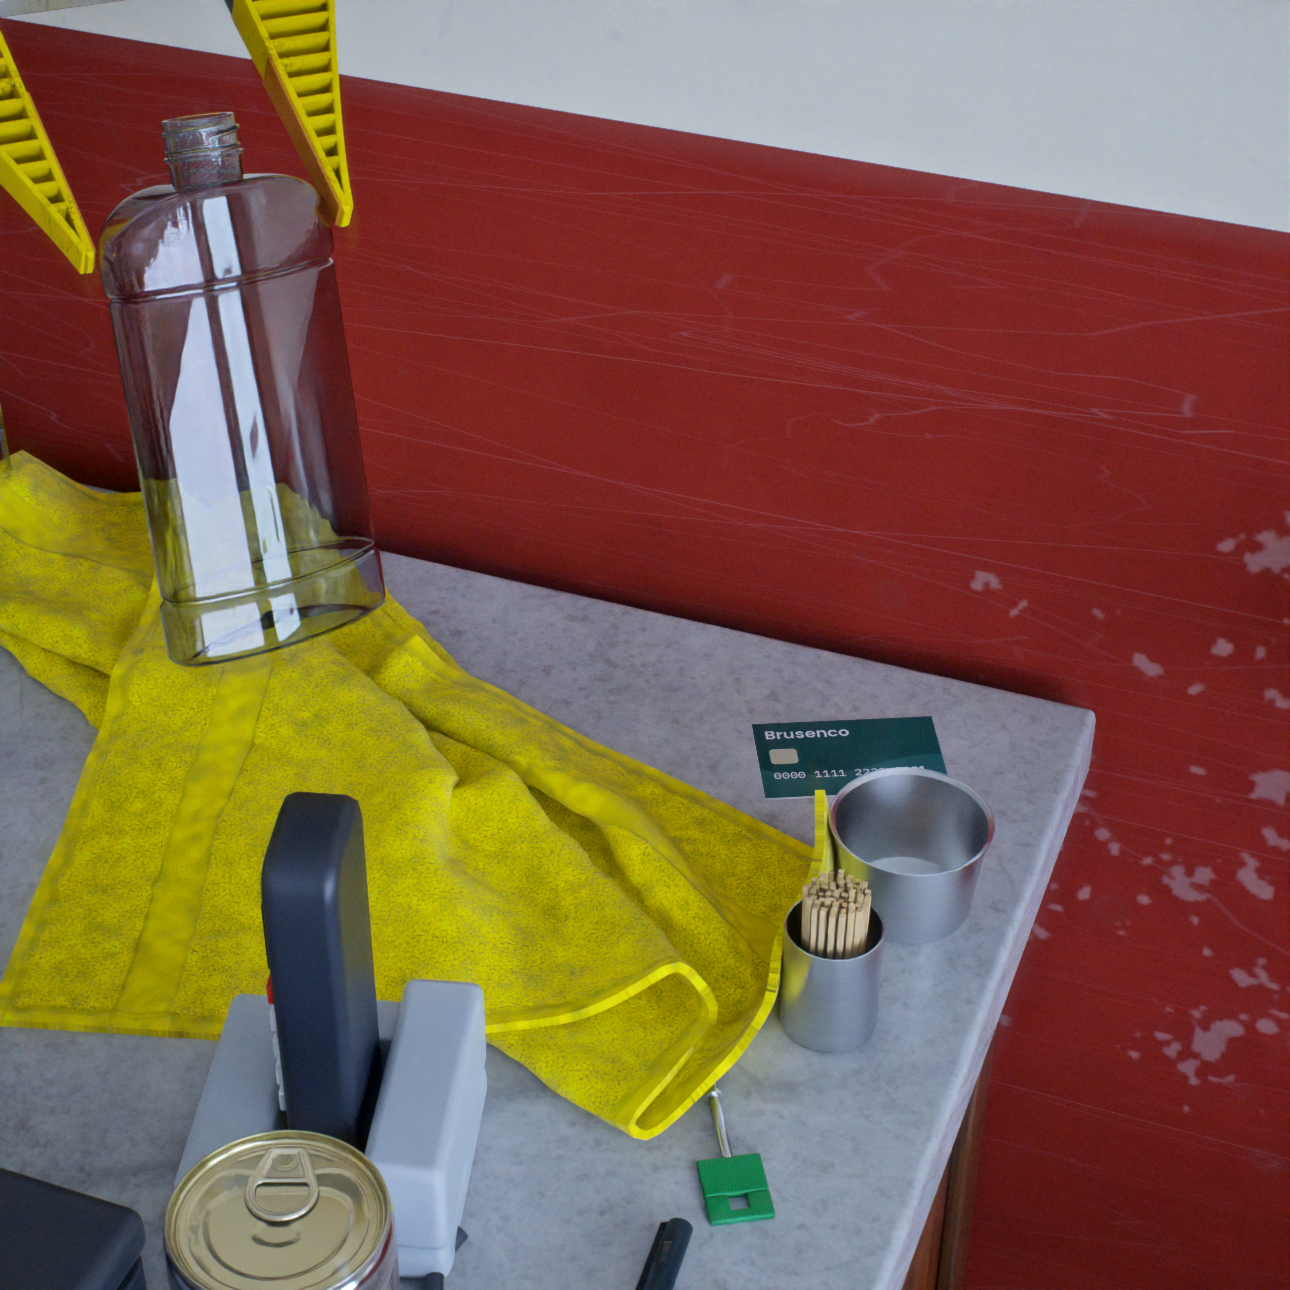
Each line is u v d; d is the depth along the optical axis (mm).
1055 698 1230
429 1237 904
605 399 1225
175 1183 904
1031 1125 1403
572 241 1180
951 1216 1371
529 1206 951
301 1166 825
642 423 1225
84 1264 770
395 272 1226
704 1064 988
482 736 1146
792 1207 951
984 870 1104
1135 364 1112
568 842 1088
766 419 1198
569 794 1108
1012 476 1167
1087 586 1187
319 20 940
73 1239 778
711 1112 983
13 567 1256
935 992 1043
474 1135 962
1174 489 1140
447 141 1173
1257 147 1035
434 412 1267
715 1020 1007
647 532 1262
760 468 1215
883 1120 986
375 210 1210
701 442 1219
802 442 1198
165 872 1091
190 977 1042
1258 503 1129
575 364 1219
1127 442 1135
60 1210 787
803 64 1087
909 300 1134
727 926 1052
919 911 1050
